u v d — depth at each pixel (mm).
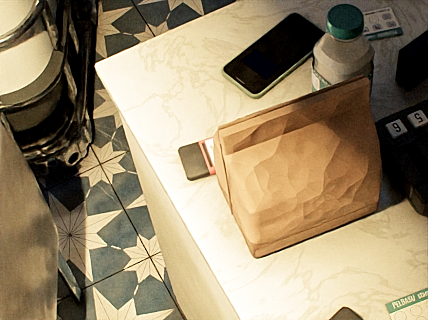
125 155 2285
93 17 2520
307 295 1072
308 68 1256
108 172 2261
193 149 1184
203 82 1257
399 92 1221
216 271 1099
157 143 1208
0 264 1372
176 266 1622
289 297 1072
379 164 1026
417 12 1297
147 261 2118
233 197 1063
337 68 1087
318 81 1137
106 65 1289
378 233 1108
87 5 2515
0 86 1977
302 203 1024
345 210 1079
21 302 1461
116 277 2101
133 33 2504
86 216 2197
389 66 1247
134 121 1231
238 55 1266
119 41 2492
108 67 1286
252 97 1231
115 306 2061
